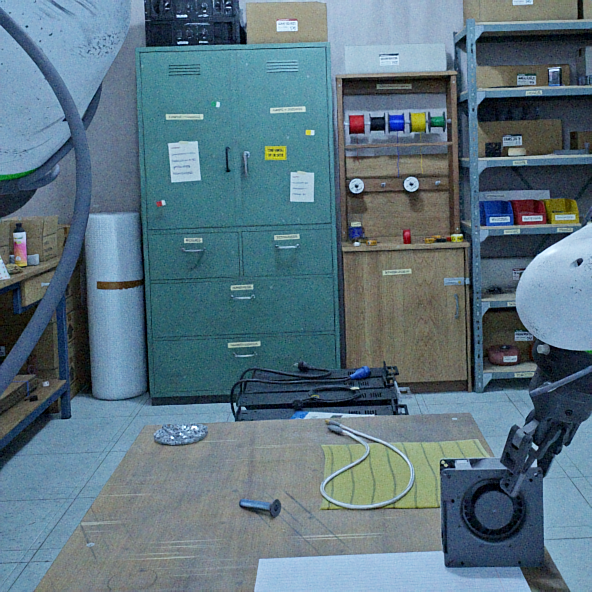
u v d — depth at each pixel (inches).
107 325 174.28
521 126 181.73
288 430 57.52
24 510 121.38
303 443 54.82
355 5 186.59
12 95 15.57
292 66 167.64
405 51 179.31
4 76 15.15
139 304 178.05
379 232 188.21
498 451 139.04
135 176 187.26
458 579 36.74
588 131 182.85
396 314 171.25
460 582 36.48
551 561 38.14
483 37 187.03
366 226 188.06
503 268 183.91
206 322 169.88
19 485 130.91
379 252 170.49
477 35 168.83
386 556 39.04
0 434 131.65
